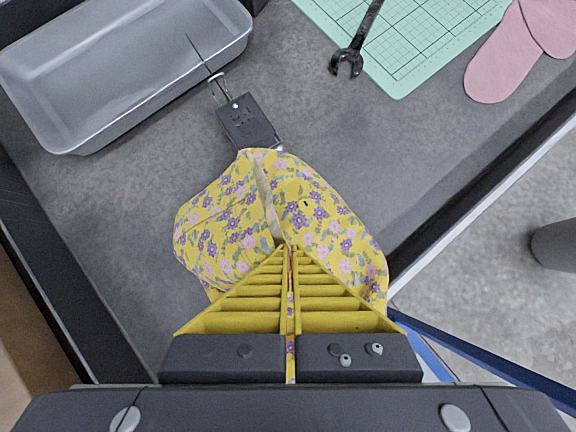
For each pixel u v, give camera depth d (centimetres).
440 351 101.1
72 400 5.8
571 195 114.7
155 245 25.0
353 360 7.2
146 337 23.3
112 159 26.8
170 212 25.7
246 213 17.3
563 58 29.6
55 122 26.0
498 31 30.2
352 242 20.2
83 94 27.1
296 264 12.0
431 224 25.2
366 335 7.9
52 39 26.4
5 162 25.6
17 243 20.3
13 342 17.4
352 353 7.4
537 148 21.9
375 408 5.7
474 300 105.1
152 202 25.9
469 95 28.5
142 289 24.1
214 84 28.8
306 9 30.6
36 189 26.1
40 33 25.6
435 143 27.4
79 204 25.8
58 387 17.9
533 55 29.5
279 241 16.3
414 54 29.4
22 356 17.3
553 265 99.5
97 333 20.9
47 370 18.0
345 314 8.8
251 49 29.8
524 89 28.8
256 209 16.9
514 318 103.7
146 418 5.5
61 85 27.3
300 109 28.2
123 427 5.2
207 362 7.1
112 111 26.7
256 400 5.8
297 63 29.4
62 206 25.8
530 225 111.7
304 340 7.8
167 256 24.8
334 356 7.3
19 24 26.8
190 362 7.1
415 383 7.1
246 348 7.4
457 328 102.9
